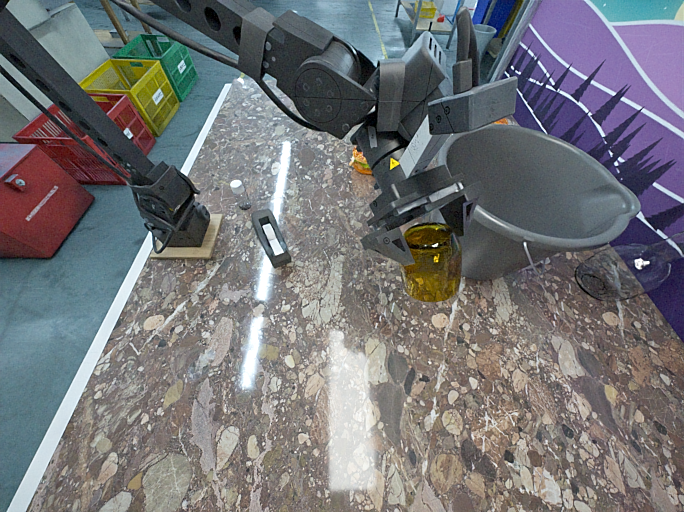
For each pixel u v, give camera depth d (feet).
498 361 1.631
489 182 2.063
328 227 2.188
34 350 3.703
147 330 1.636
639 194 2.013
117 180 5.689
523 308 1.847
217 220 2.130
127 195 5.509
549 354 1.671
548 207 1.827
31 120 5.316
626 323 1.819
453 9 14.247
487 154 1.895
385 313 1.777
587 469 1.342
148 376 1.490
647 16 1.960
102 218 5.125
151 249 1.980
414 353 1.635
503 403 1.498
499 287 1.936
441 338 1.697
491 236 1.385
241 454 1.311
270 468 1.285
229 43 0.742
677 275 1.790
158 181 1.442
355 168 2.591
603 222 1.427
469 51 0.549
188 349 1.584
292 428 1.383
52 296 4.170
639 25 2.011
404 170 0.844
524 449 1.378
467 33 0.480
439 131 0.593
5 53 0.961
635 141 2.040
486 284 1.946
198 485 1.237
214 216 2.153
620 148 2.147
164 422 1.371
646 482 1.322
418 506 1.232
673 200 1.812
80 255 4.625
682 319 1.763
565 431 1.433
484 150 1.870
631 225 2.067
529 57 3.138
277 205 2.305
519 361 1.637
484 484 1.289
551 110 2.824
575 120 2.545
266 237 2.064
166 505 1.193
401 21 13.409
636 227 2.033
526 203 1.971
